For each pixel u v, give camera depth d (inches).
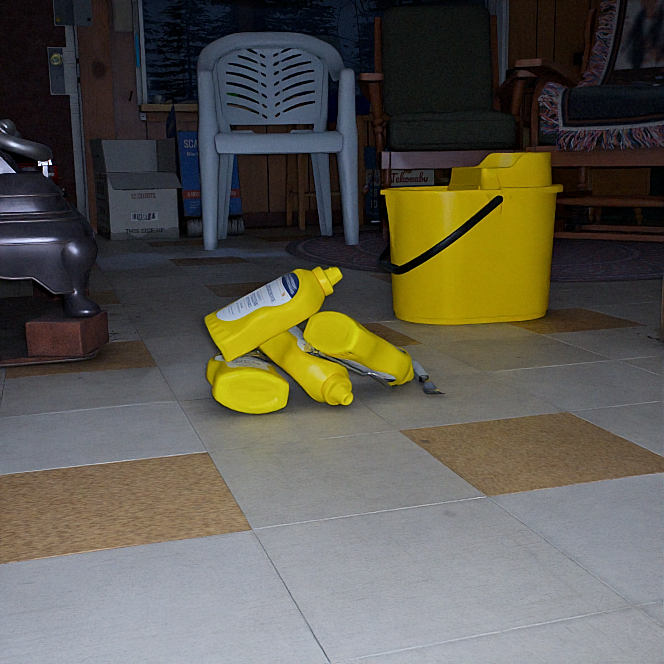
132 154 160.90
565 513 32.37
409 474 36.59
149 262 114.70
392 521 31.91
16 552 29.89
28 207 57.07
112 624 25.13
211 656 23.42
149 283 94.99
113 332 68.10
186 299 83.63
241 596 26.61
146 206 148.54
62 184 159.53
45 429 43.60
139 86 160.04
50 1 153.78
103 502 34.16
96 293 88.43
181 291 88.79
